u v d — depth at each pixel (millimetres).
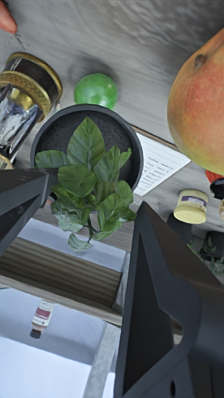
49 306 587
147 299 85
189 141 198
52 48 279
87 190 96
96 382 657
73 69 300
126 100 321
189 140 197
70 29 250
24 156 616
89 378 670
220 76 154
